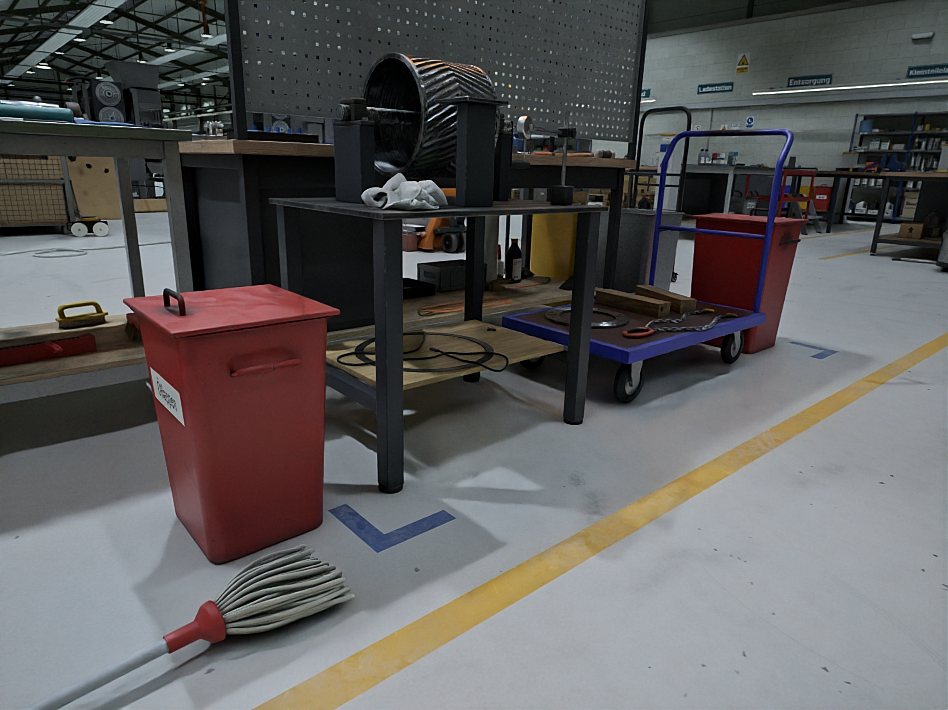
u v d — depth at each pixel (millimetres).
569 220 3522
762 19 13326
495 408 2150
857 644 1109
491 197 1677
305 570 1137
